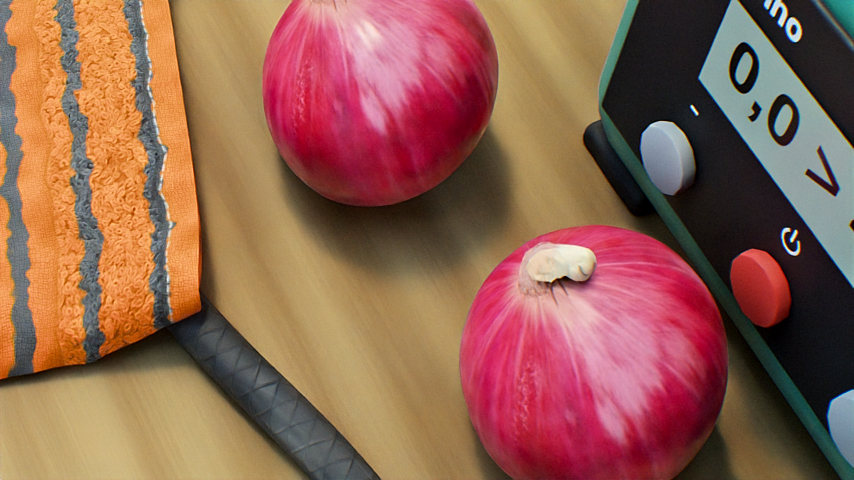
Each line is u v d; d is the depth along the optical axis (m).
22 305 0.441
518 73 0.508
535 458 0.400
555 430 0.393
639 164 0.458
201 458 0.435
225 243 0.471
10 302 0.441
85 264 0.444
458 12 0.445
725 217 0.424
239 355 0.437
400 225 0.477
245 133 0.492
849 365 0.395
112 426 0.439
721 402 0.404
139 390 0.445
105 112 0.466
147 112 0.465
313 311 0.460
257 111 0.497
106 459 0.434
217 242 0.471
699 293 0.403
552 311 0.395
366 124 0.436
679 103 0.427
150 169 0.455
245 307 0.460
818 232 0.390
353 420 0.443
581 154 0.493
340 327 0.458
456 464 0.437
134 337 0.442
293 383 0.448
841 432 0.397
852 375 0.395
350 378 0.450
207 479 0.432
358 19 0.439
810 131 0.382
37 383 0.445
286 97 0.447
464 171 0.488
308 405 0.432
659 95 0.435
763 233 0.411
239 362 0.436
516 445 0.402
